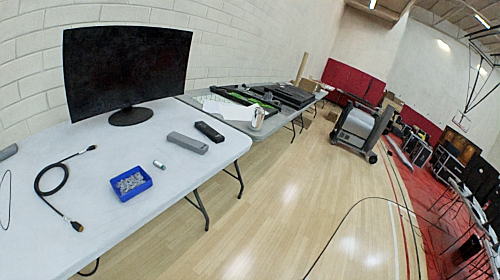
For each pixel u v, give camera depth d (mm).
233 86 1509
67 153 403
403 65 9566
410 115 10628
